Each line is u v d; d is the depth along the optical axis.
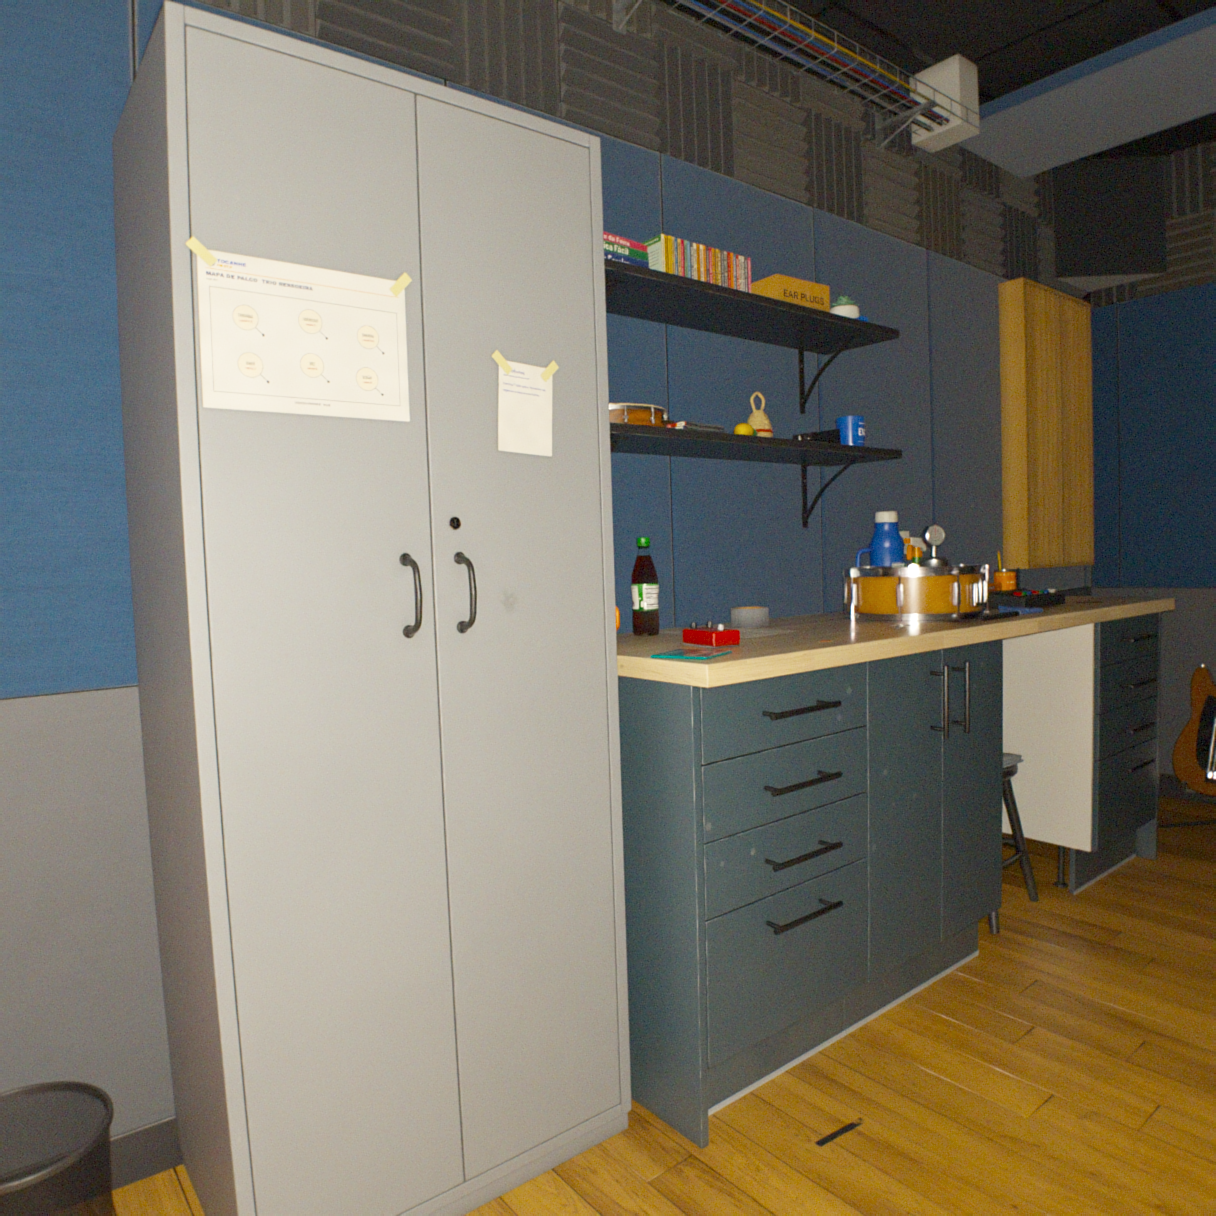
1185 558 3.508
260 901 1.187
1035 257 3.449
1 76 1.327
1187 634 3.519
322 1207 1.249
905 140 2.860
